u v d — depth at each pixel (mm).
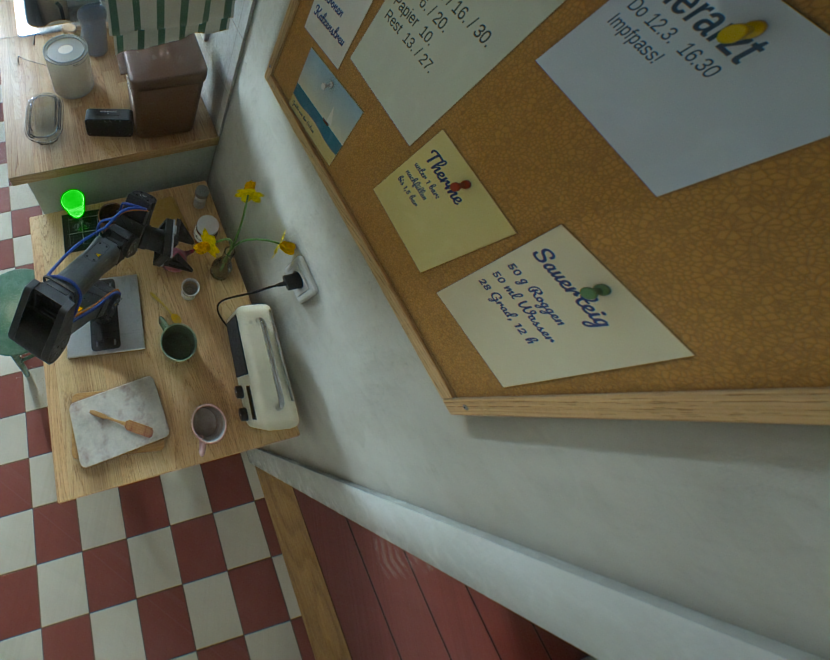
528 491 364
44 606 1252
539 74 277
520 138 298
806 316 189
